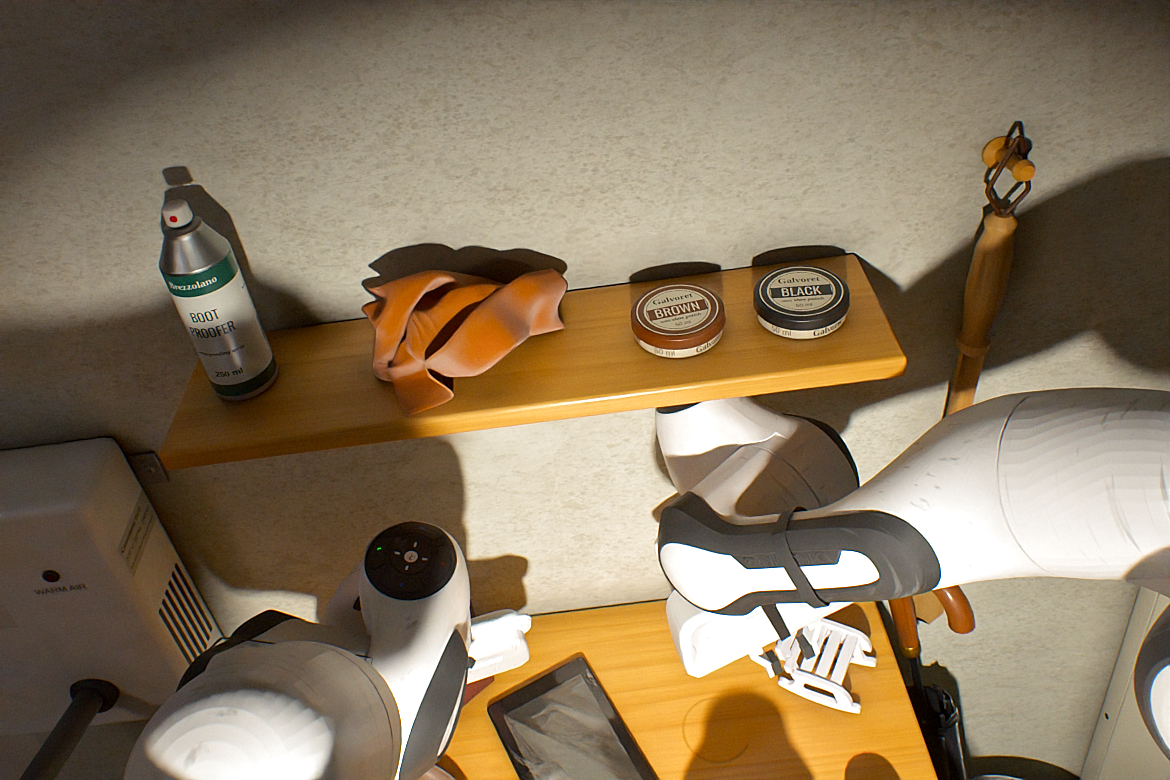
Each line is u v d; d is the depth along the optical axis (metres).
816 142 0.801
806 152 0.806
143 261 0.835
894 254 0.868
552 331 0.826
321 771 0.417
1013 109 0.793
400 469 0.988
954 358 0.940
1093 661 1.236
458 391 0.780
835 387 0.954
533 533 1.052
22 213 0.803
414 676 0.717
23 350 0.882
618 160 0.802
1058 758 1.365
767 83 0.770
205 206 0.808
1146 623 1.142
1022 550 0.573
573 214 0.829
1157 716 0.461
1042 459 0.550
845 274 0.838
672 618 0.934
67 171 0.784
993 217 0.814
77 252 0.827
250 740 0.409
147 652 0.983
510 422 0.763
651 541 1.068
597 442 0.980
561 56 0.749
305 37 0.731
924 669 1.229
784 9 0.736
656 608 1.111
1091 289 0.901
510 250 0.846
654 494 1.027
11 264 0.830
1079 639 1.208
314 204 0.812
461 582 0.760
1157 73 0.781
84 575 0.914
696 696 1.020
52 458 0.914
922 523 0.606
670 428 0.851
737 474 0.781
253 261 0.840
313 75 0.748
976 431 0.599
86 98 0.750
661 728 0.997
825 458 0.789
